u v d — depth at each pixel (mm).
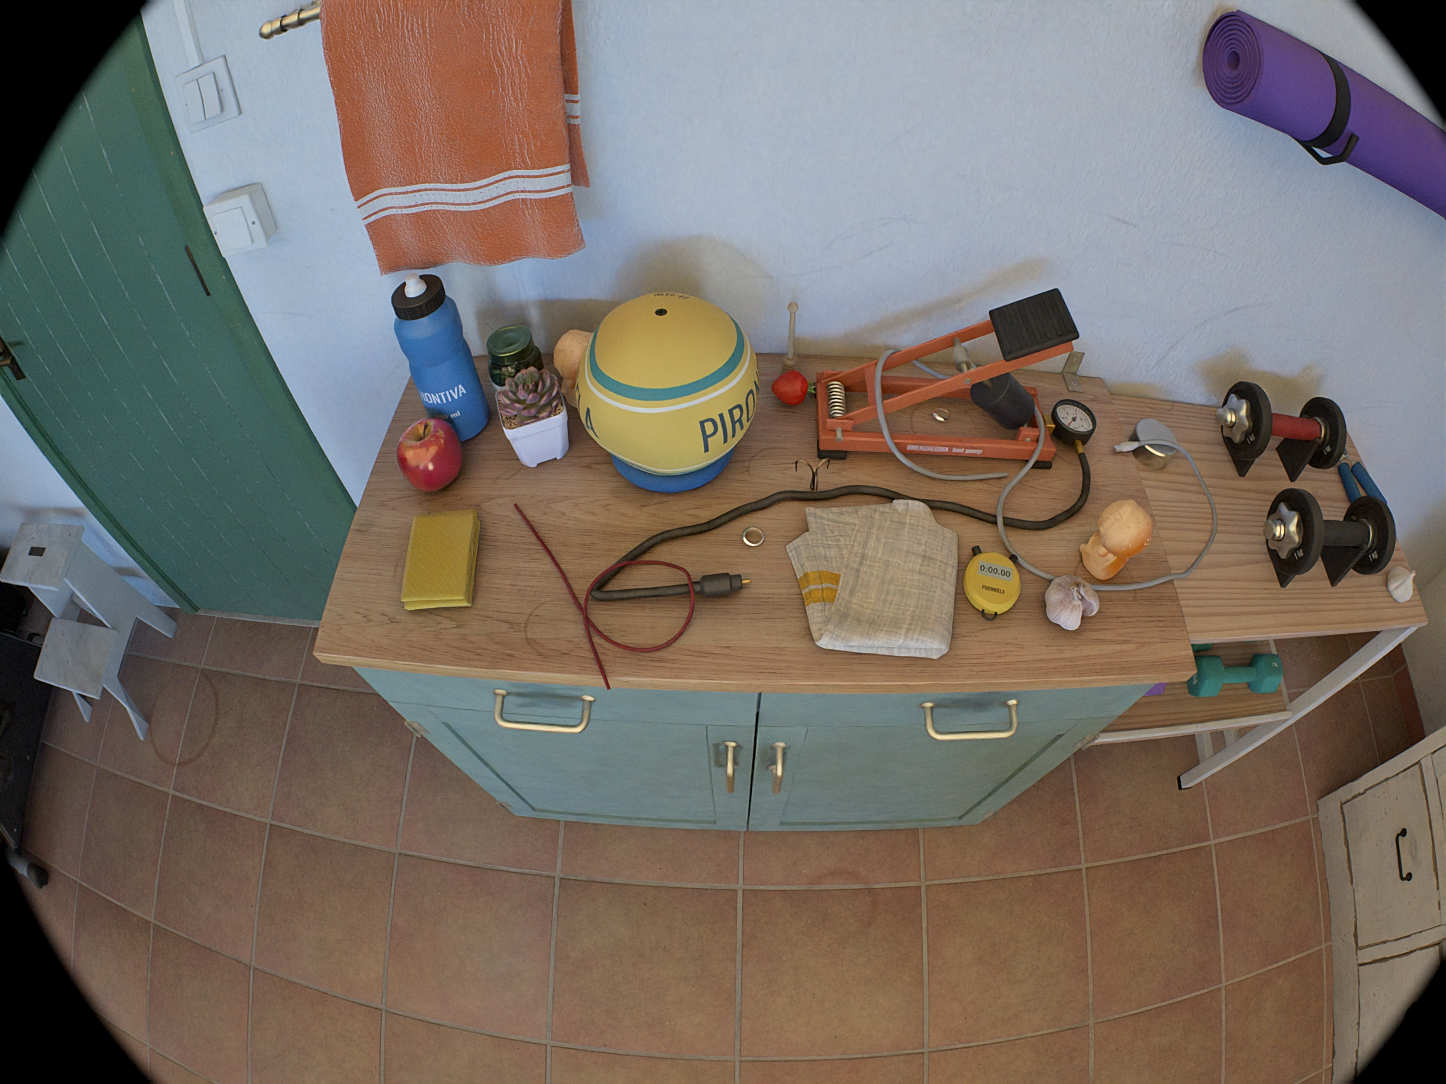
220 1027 987
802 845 1359
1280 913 1195
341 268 761
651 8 530
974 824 1308
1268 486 847
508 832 1348
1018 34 530
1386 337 756
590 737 876
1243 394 797
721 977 1204
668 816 1246
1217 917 1216
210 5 420
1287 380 868
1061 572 731
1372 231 616
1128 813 1376
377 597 695
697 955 1228
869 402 776
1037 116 606
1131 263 746
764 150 667
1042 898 1282
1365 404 881
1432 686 1333
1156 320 814
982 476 792
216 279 726
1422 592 1420
